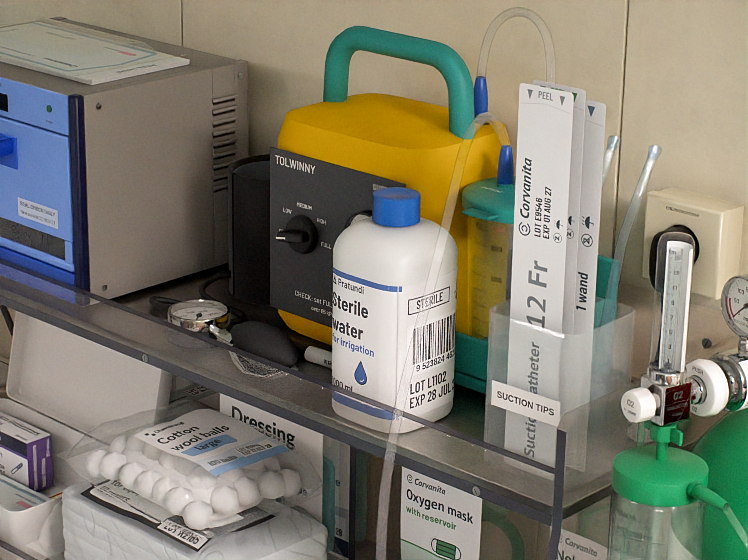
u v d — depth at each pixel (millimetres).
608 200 1824
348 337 1696
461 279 1818
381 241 1655
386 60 1978
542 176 1536
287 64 2080
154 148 1992
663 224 1739
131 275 2011
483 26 1879
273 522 1976
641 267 1816
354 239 1670
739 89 1695
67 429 2252
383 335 1667
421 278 1659
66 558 2056
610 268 1788
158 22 2210
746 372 1452
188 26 2176
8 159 1998
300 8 2046
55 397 2299
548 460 1604
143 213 2003
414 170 1755
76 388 2272
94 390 2250
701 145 1737
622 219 1818
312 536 1949
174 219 2037
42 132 1949
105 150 1944
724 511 1505
